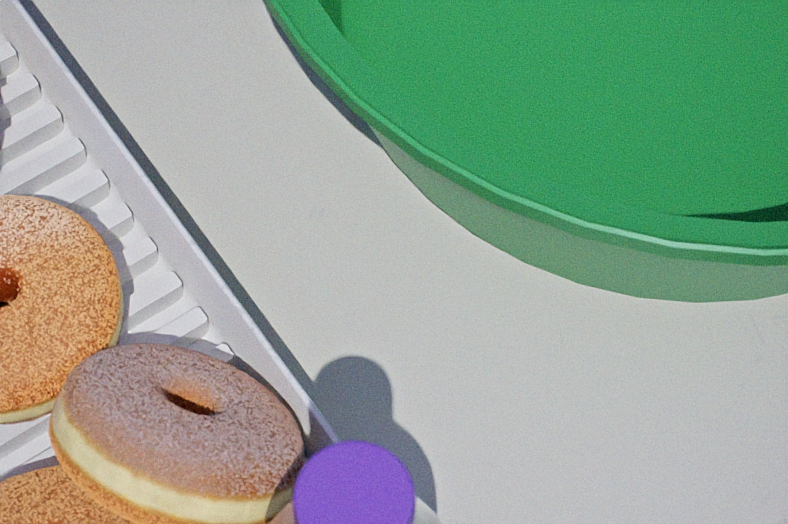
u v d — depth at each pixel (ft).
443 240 2.466
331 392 2.358
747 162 2.515
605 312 2.417
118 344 2.373
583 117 2.547
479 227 2.361
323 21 2.119
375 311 2.415
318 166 2.520
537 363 2.381
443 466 2.311
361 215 2.484
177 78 2.587
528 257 2.361
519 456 2.319
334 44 2.101
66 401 2.051
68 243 2.255
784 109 2.557
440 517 2.279
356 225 2.476
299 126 2.551
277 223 2.476
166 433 2.003
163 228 2.346
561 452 2.322
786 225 1.997
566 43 2.606
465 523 2.275
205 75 2.590
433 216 2.484
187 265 2.334
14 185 2.440
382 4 2.635
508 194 1.971
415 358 2.383
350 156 2.528
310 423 2.197
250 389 2.165
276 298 2.422
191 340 2.365
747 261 1.957
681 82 2.576
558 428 2.338
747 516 2.284
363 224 2.477
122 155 2.342
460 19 2.624
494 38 2.609
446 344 2.393
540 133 2.534
